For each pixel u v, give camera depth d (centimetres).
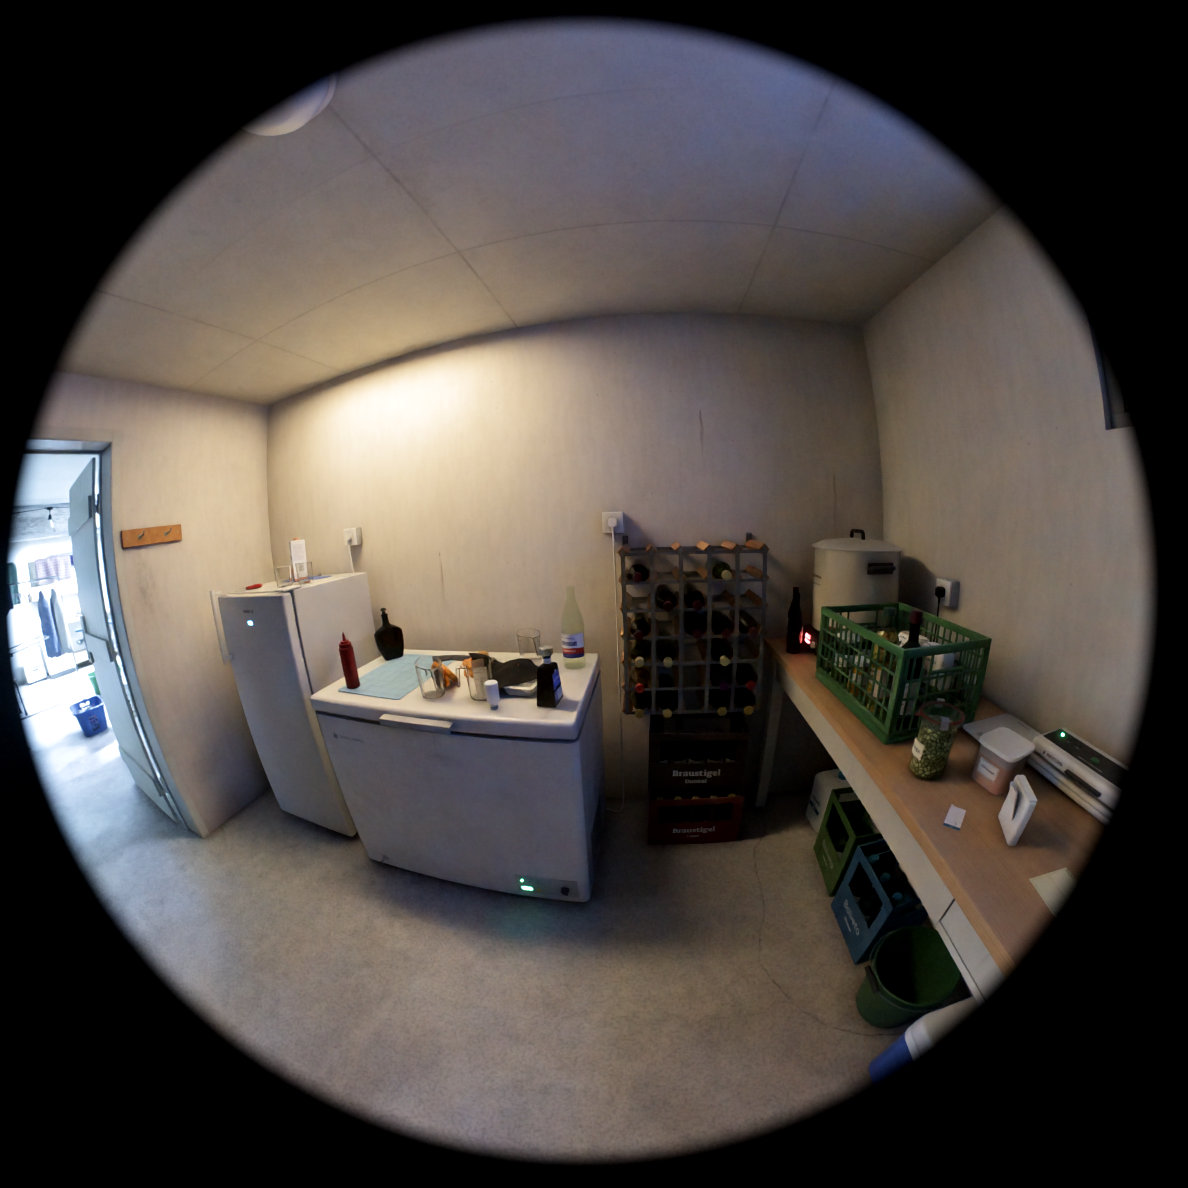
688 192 70.3
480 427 168.7
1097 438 34.8
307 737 138.7
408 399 171.1
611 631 176.1
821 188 57.1
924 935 59.3
